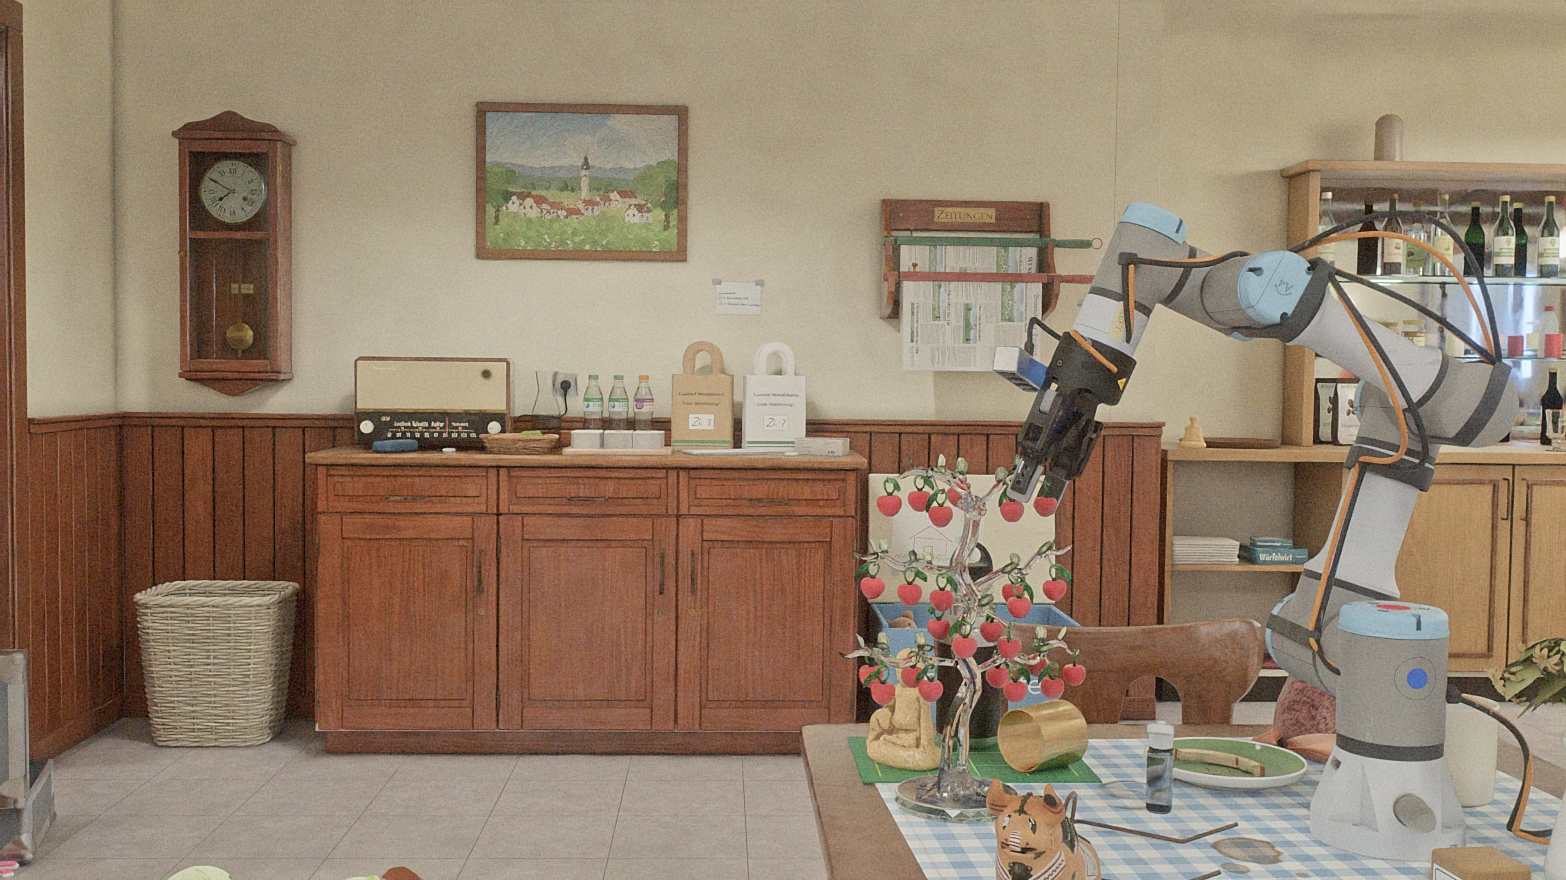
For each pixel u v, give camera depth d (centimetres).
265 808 382.7
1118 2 481.8
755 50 477.9
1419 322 540.5
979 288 464.8
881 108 480.4
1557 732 480.7
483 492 430.3
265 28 471.6
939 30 479.9
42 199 422.0
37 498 417.1
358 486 428.3
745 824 374.2
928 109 481.0
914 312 464.4
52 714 427.7
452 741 438.7
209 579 477.5
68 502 437.0
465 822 373.1
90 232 454.4
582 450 433.6
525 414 464.5
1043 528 482.4
